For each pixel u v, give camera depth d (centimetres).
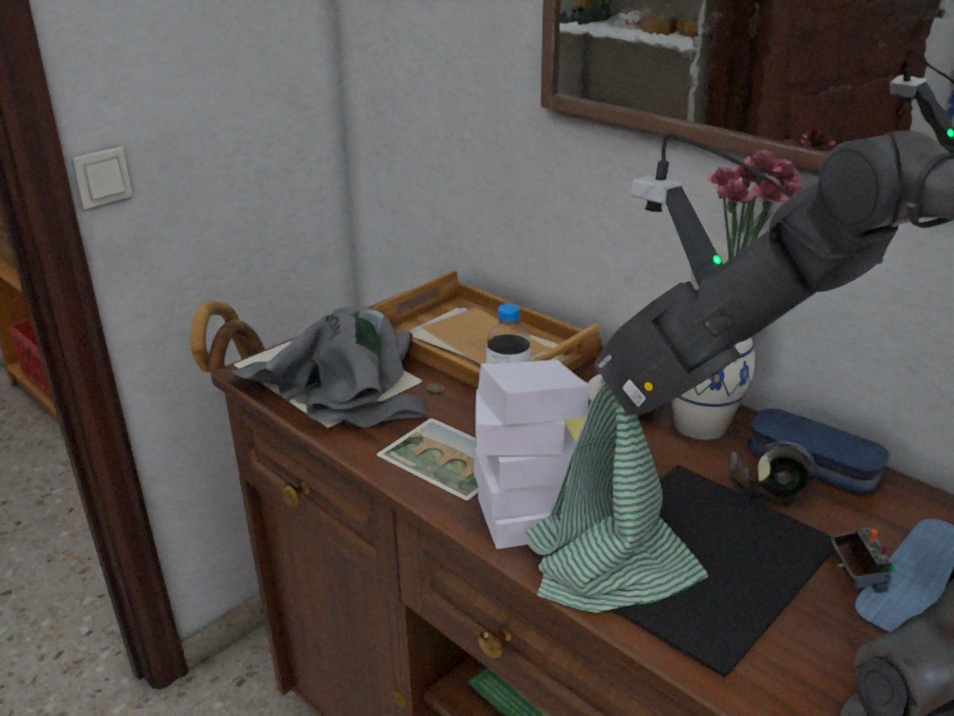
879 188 61.2
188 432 164.3
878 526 100.6
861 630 87.1
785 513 102.9
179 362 157.8
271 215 161.1
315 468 121.5
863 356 108.3
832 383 112.6
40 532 221.6
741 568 94.6
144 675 180.5
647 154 120.3
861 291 105.5
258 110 151.7
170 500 166.6
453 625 110.1
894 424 108.5
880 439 110.5
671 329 78.7
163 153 142.0
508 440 93.0
